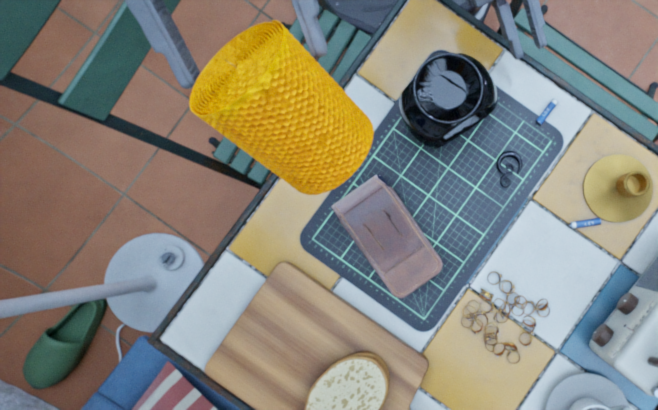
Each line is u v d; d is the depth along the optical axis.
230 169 1.064
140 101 1.457
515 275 0.724
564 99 0.733
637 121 1.005
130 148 1.452
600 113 0.733
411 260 0.681
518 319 0.722
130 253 1.420
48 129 1.453
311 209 0.727
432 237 0.723
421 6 0.737
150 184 1.449
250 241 0.725
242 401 0.719
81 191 1.447
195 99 0.347
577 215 0.727
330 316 0.703
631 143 0.731
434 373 0.719
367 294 0.720
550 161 0.727
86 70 0.769
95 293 1.170
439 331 0.721
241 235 0.725
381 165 0.726
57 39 1.462
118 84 0.810
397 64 0.734
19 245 1.442
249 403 0.699
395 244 0.682
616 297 0.723
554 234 0.726
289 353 0.701
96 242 1.443
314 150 0.355
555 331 0.721
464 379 0.719
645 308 0.630
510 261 0.725
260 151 0.349
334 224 0.723
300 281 0.705
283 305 0.704
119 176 1.449
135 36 0.798
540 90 0.734
